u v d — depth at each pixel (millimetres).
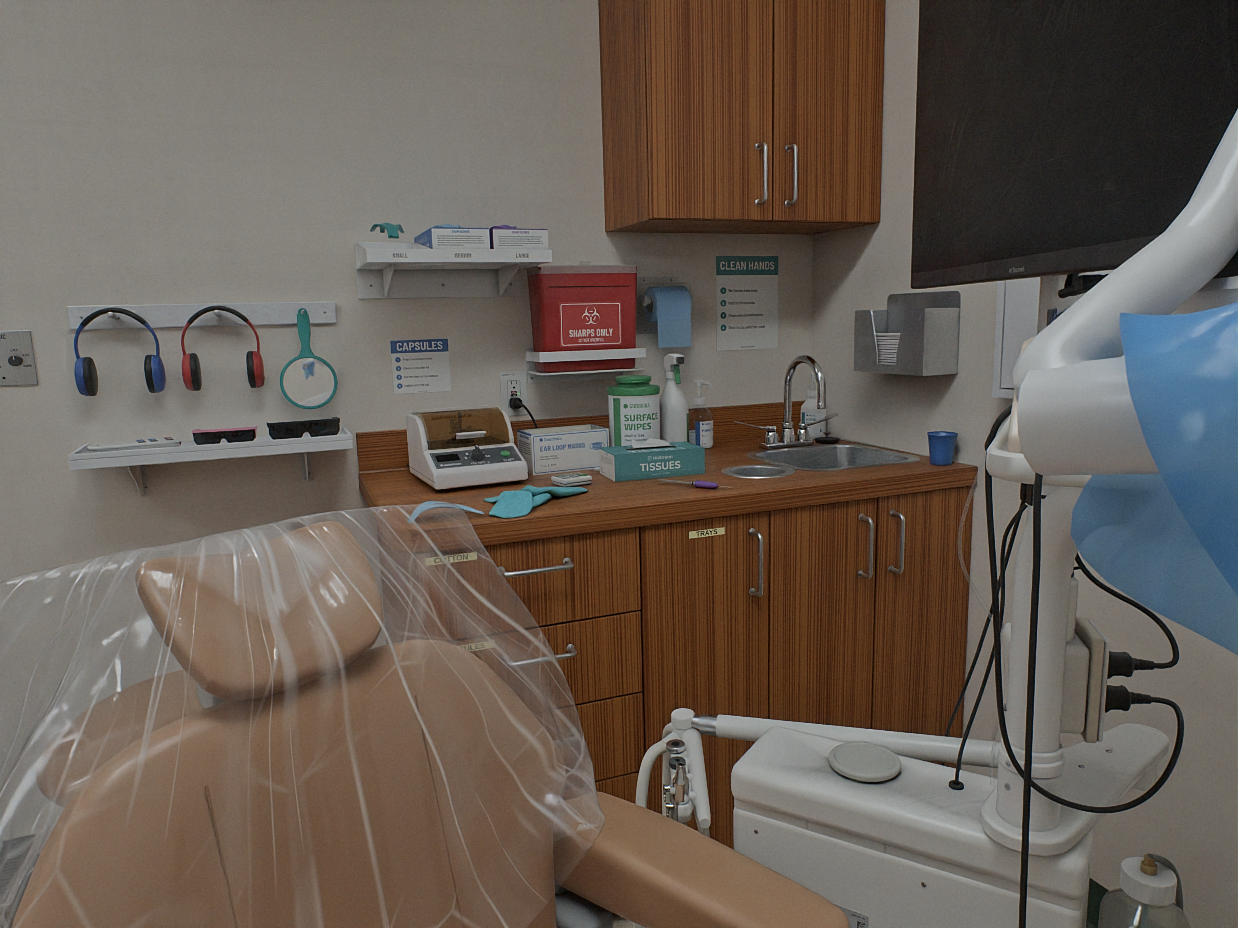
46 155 1759
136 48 1789
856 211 2154
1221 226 162
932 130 986
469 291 2117
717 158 1991
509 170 2114
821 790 1003
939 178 968
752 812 1057
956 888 931
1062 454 139
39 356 1807
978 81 854
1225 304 163
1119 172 613
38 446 1831
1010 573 1896
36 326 1797
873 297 2242
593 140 2182
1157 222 570
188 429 1934
